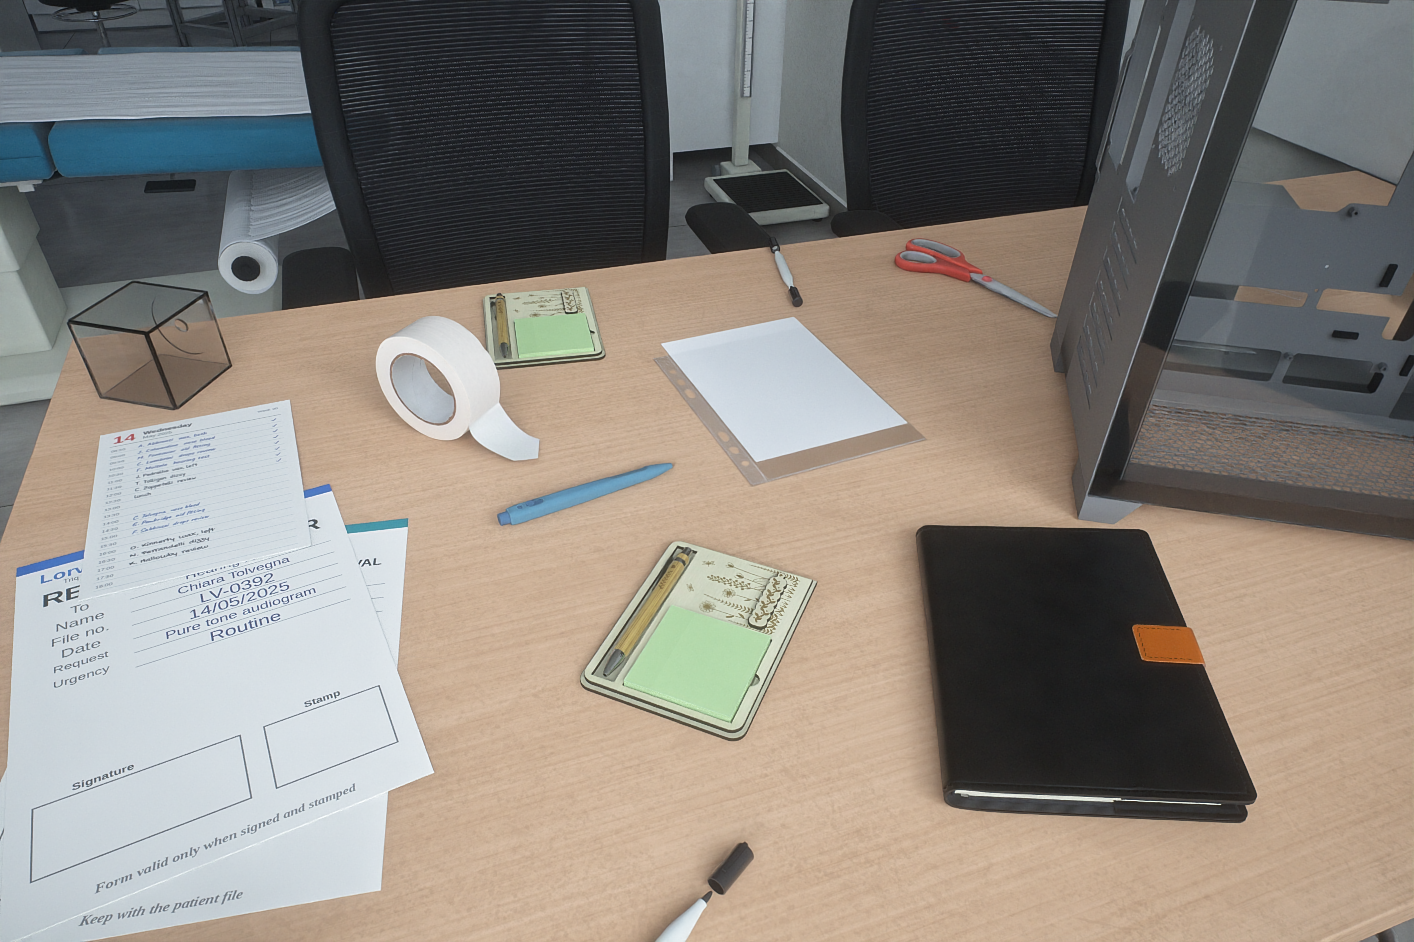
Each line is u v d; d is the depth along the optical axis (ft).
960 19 4.853
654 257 5.046
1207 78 1.842
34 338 7.083
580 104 4.680
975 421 2.717
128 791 1.702
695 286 3.361
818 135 10.038
